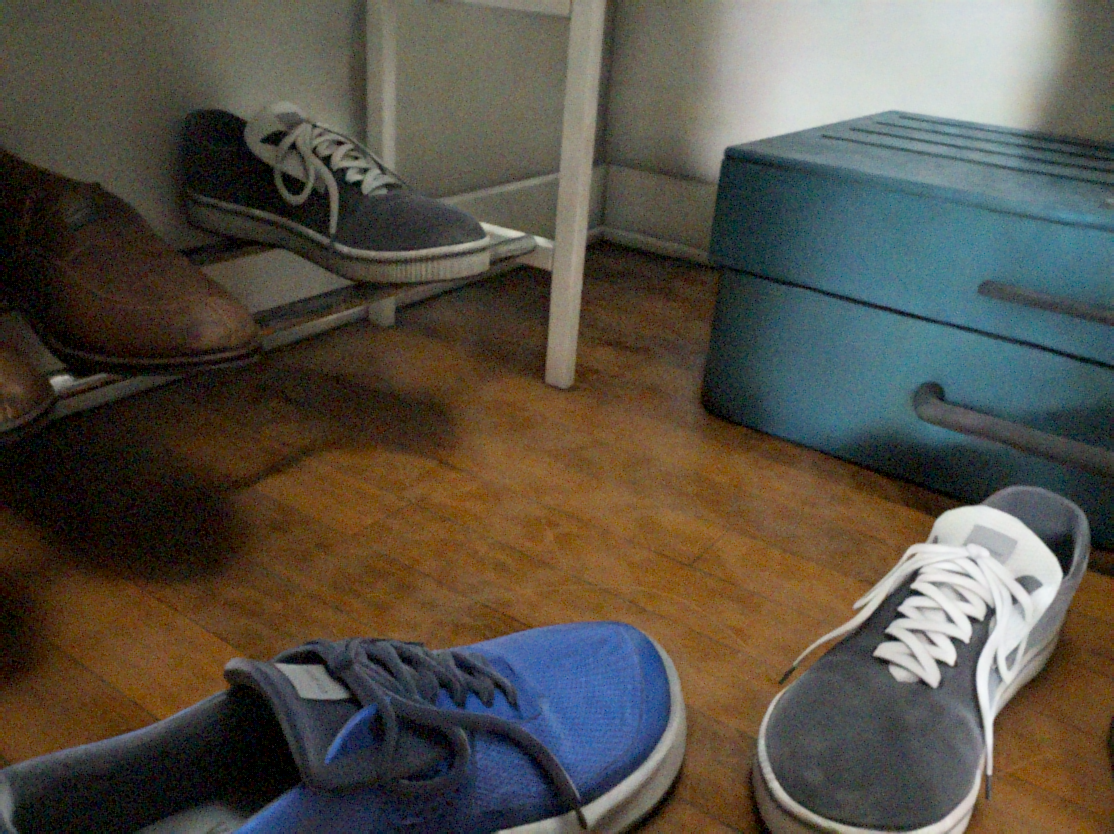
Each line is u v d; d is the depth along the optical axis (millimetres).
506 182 1143
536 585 594
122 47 723
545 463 735
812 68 1110
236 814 387
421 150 1012
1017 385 676
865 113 1092
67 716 471
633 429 798
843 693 448
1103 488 664
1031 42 981
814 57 1105
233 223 744
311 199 699
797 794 408
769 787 420
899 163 734
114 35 716
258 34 814
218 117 773
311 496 668
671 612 579
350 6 883
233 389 812
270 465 703
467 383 857
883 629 477
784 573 625
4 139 675
